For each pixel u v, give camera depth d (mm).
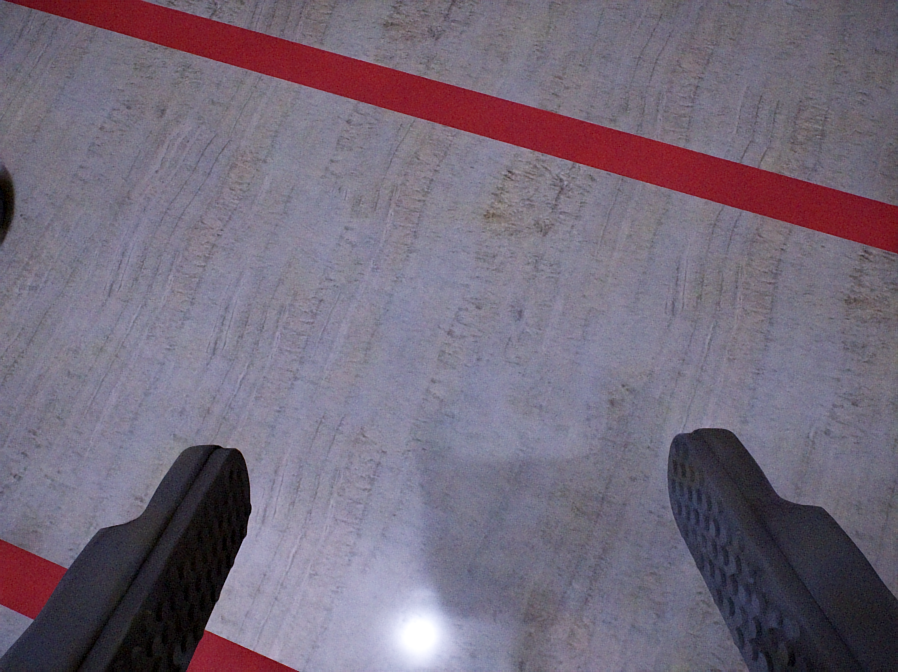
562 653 306
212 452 127
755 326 341
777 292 345
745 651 100
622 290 352
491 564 319
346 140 389
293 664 313
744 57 385
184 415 350
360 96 396
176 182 390
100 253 380
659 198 364
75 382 360
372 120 392
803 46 384
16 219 391
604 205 366
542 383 341
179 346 361
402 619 315
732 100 378
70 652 82
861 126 367
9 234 388
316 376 351
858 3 389
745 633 100
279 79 404
